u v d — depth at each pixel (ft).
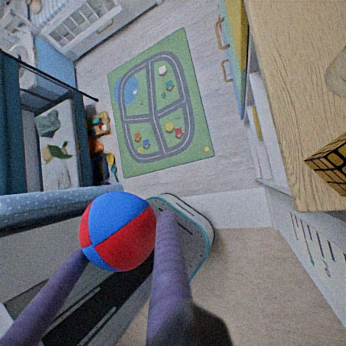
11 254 2.039
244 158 3.388
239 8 1.035
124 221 0.380
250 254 3.294
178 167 4.001
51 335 1.524
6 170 2.840
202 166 3.753
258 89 1.559
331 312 2.762
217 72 3.667
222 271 3.510
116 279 2.326
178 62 4.056
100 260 0.371
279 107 0.724
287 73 0.715
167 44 4.199
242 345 3.311
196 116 3.824
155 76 4.325
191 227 2.941
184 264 0.258
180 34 4.053
